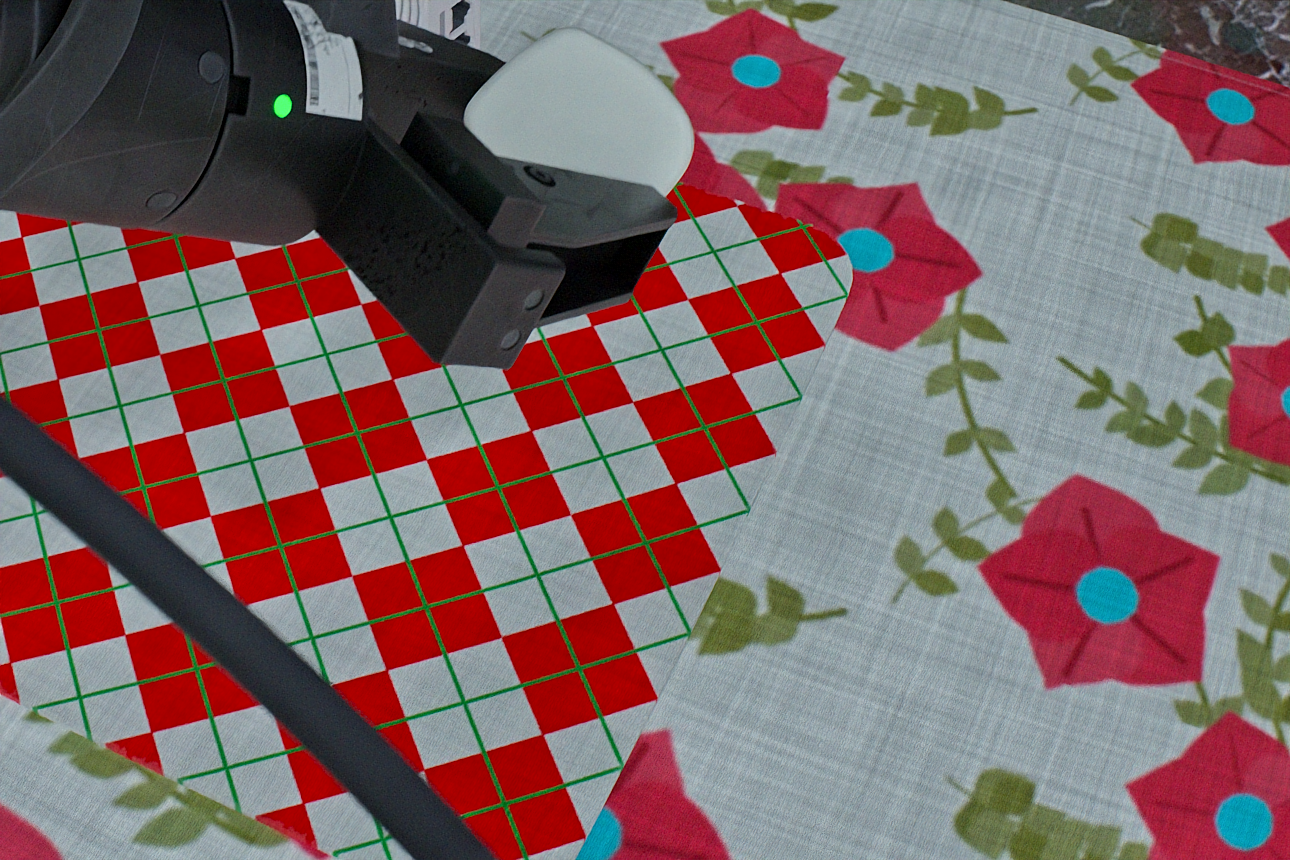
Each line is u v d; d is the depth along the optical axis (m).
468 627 0.550
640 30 0.754
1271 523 0.545
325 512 0.586
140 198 0.377
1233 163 0.668
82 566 0.577
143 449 0.611
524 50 0.465
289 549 0.577
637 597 0.552
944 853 0.478
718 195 0.677
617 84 0.459
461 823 0.166
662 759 0.512
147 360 0.640
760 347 0.622
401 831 0.166
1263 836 0.462
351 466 0.599
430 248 0.379
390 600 0.560
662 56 0.741
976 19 0.743
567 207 0.414
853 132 0.700
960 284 0.637
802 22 0.750
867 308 0.633
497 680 0.535
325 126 0.393
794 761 0.507
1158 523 0.552
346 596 0.562
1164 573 0.537
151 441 0.613
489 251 0.366
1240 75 0.705
